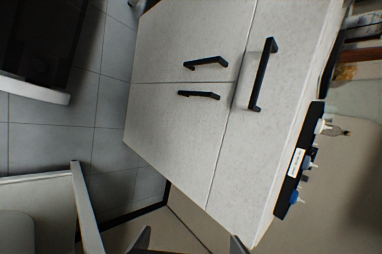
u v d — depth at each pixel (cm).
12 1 41.2
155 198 124.5
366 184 47.7
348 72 43.7
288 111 24.7
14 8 41.7
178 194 117.3
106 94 78.1
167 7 54.1
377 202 45.9
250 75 29.8
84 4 50.4
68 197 63.8
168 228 103.6
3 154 58.0
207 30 39.0
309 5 23.2
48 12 44.9
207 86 38.2
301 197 59.9
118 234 91.0
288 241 62.5
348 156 50.8
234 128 31.9
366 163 47.9
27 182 53.2
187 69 44.3
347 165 50.9
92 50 69.2
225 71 34.3
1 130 56.1
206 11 39.5
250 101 25.4
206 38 39.1
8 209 51.5
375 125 46.8
